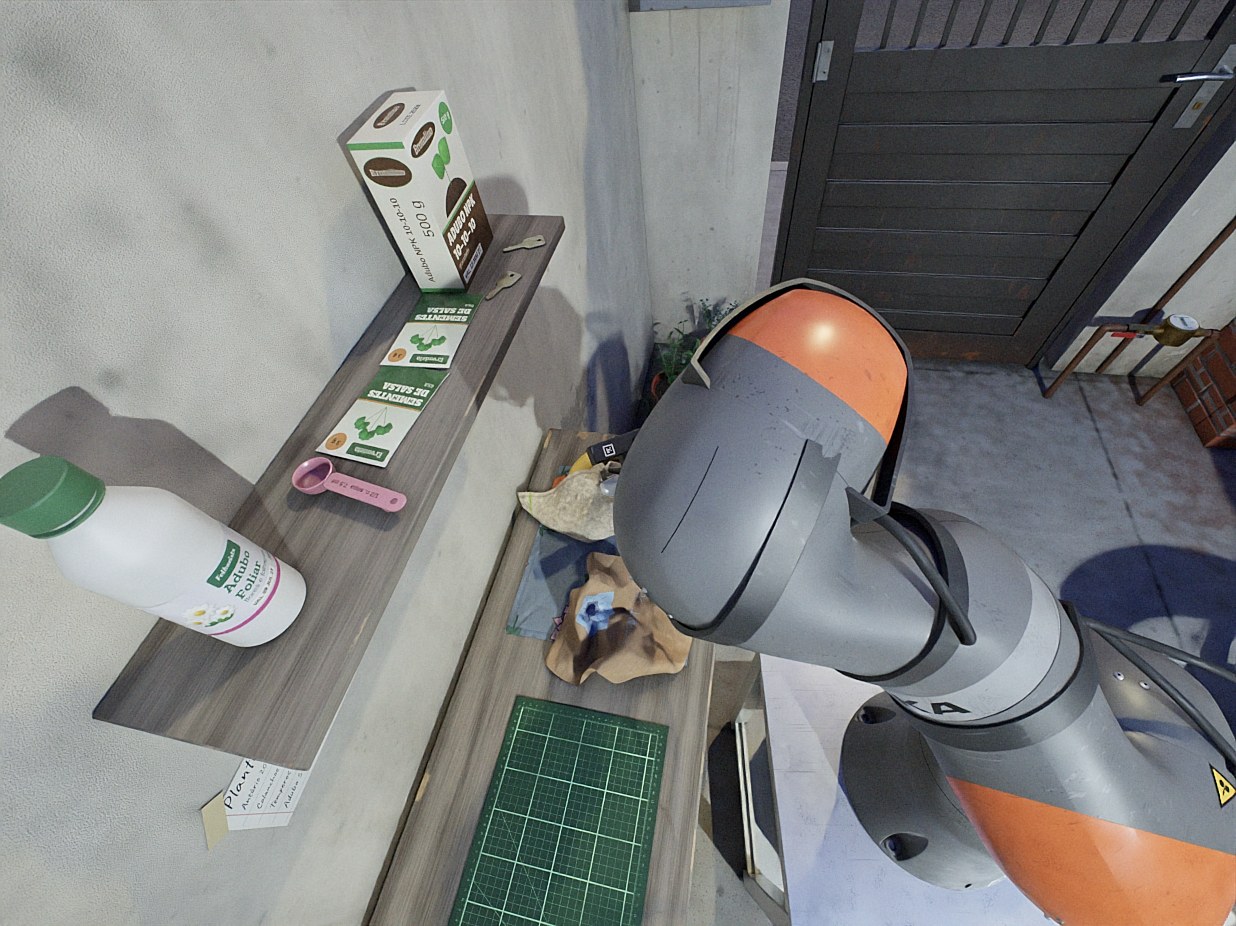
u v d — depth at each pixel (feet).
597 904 2.119
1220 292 5.623
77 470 0.822
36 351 0.985
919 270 6.140
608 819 2.282
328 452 1.503
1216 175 4.770
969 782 1.224
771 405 0.860
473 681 2.679
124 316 1.118
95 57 1.023
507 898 2.155
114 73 1.056
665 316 7.385
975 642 0.960
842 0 4.286
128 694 1.150
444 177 1.707
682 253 6.503
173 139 1.174
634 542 0.924
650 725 2.482
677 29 4.654
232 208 1.323
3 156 0.914
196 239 1.246
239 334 1.378
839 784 2.410
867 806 2.255
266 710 1.104
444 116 1.688
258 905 1.646
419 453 1.479
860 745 2.360
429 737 2.576
